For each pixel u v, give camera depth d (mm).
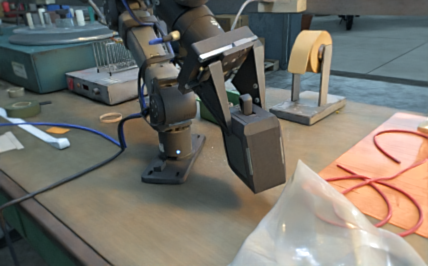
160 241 468
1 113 973
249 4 1055
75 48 1149
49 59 1101
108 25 746
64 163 688
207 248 451
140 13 707
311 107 834
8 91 1104
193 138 734
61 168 670
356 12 857
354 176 573
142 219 513
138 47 664
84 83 1043
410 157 635
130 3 722
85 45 1170
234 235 470
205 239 466
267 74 4345
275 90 1046
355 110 861
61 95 1108
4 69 1261
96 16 5513
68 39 1178
